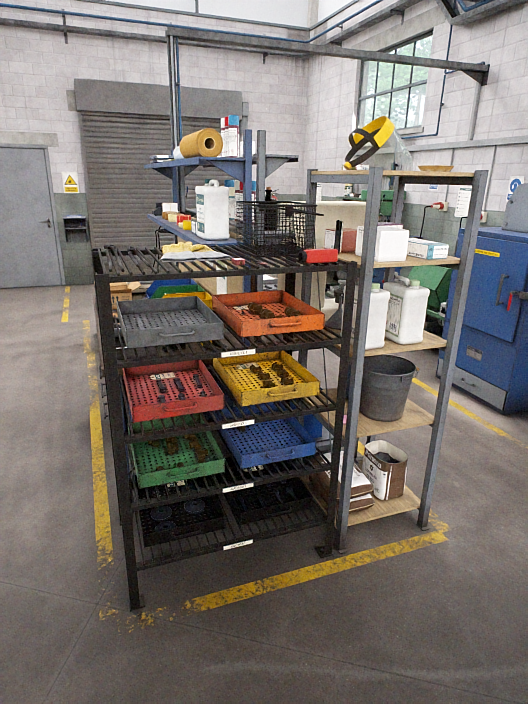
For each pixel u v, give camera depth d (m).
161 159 3.460
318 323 1.914
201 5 7.193
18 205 7.131
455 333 2.087
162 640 1.845
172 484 2.391
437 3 4.817
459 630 1.907
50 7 6.481
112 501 2.625
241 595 2.048
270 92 7.828
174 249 1.886
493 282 3.596
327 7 7.390
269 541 2.356
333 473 2.107
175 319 2.018
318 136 7.822
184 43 7.050
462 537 2.405
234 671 1.734
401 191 2.357
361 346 1.935
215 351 1.717
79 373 4.310
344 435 2.134
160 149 7.522
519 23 4.180
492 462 3.052
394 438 3.315
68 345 5.011
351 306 1.847
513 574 2.184
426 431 3.415
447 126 5.106
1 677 1.700
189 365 2.265
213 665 1.754
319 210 2.437
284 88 7.883
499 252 3.515
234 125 2.771
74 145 7.120
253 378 2.231
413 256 2.071
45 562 2.206
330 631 1.893
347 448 2.102
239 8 7.381
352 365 1.985
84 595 2.036
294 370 2.263
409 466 2.993
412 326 2.083
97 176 7.330
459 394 4.017
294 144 8.251
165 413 1.813
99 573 2.150
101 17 6.642
